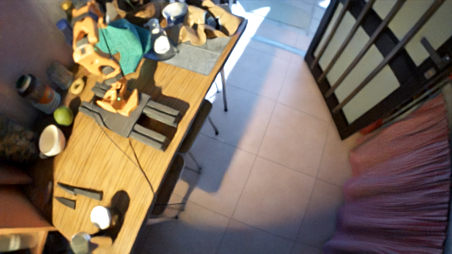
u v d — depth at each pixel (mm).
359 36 905
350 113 1192
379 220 765
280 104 1443
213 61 645
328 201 1193
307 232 1125
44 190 461
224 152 1313
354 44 969
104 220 400
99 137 548
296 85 1507
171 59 650
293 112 1421
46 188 461
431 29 463
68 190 477
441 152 533
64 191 482
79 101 596
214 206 1189
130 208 477
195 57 652
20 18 349
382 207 818
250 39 1680
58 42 548
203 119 906
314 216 1161
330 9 1032
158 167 520
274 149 1322
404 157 791
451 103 540
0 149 373
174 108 583
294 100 1457
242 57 1599
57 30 518
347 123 1232
